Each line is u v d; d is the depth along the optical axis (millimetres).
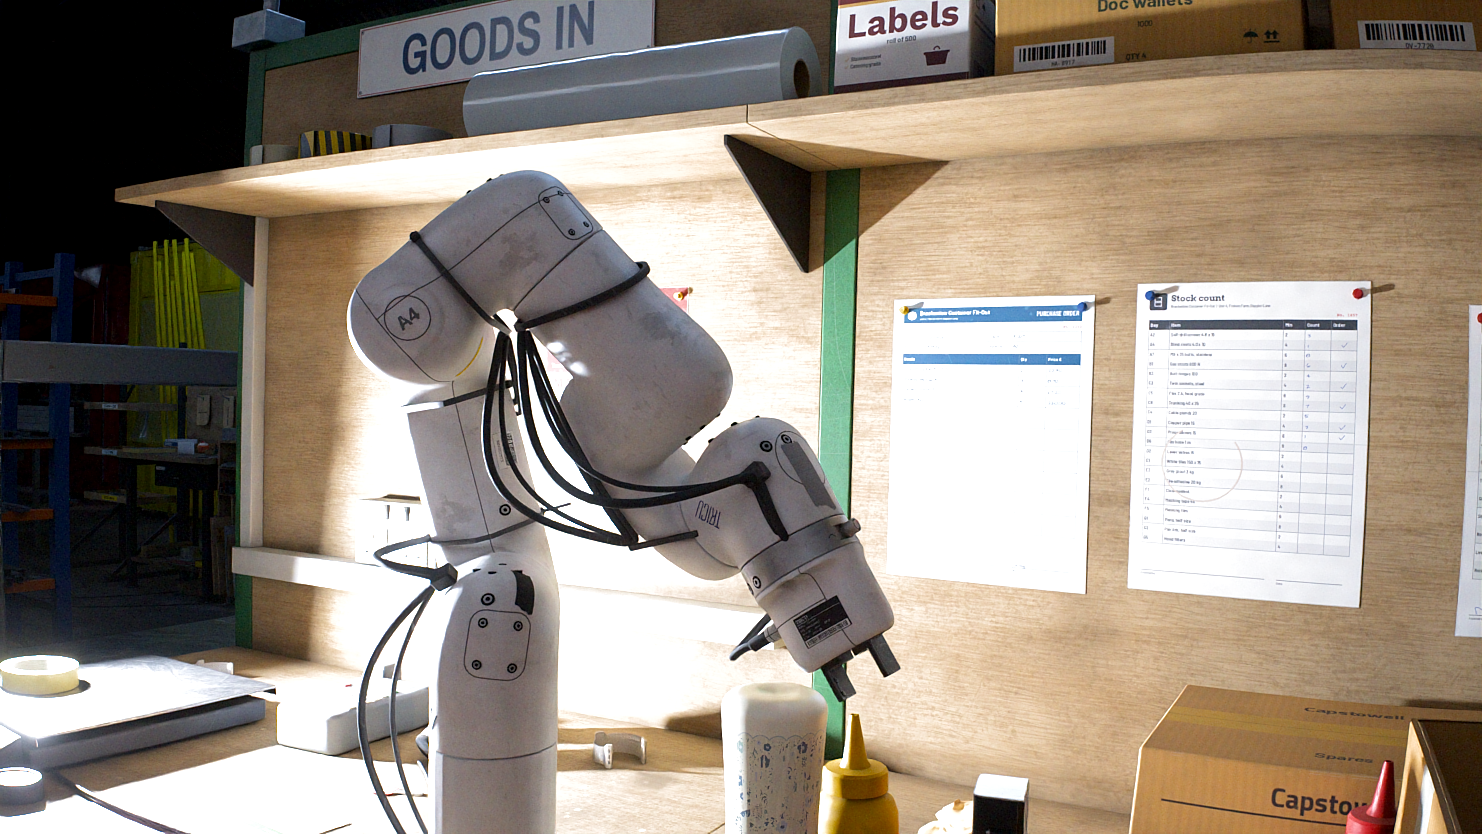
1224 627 1065
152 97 16013
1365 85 841
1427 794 520
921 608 1207
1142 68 882
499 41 1469
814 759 737
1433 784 506
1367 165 999
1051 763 1144
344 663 1619
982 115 1000
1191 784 825
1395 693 991
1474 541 957
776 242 1285
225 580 6755
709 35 1324
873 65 1013
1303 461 1030
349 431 1610
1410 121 929
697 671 1340
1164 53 895
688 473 771
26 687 1196
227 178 1399
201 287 10377
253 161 1488
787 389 1280
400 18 1556
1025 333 1151
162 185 1466
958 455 1185
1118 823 1077
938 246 1195
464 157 1231
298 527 1662
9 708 1131
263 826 999
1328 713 920
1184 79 868
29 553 8340
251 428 1676
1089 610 1125
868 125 1046
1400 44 821
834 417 1251
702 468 728
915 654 1211
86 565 7900
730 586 1318
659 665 1365
